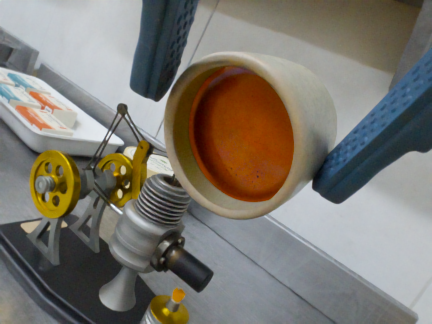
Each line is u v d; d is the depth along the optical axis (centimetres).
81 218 33.3
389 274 47.8
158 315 24.5
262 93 10.9
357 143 9.3
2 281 25.1
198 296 36.3
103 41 82.7
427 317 44.8
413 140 8.0
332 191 10.4
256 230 51.8
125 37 78.5
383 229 48.5
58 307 24.5
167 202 23.9
